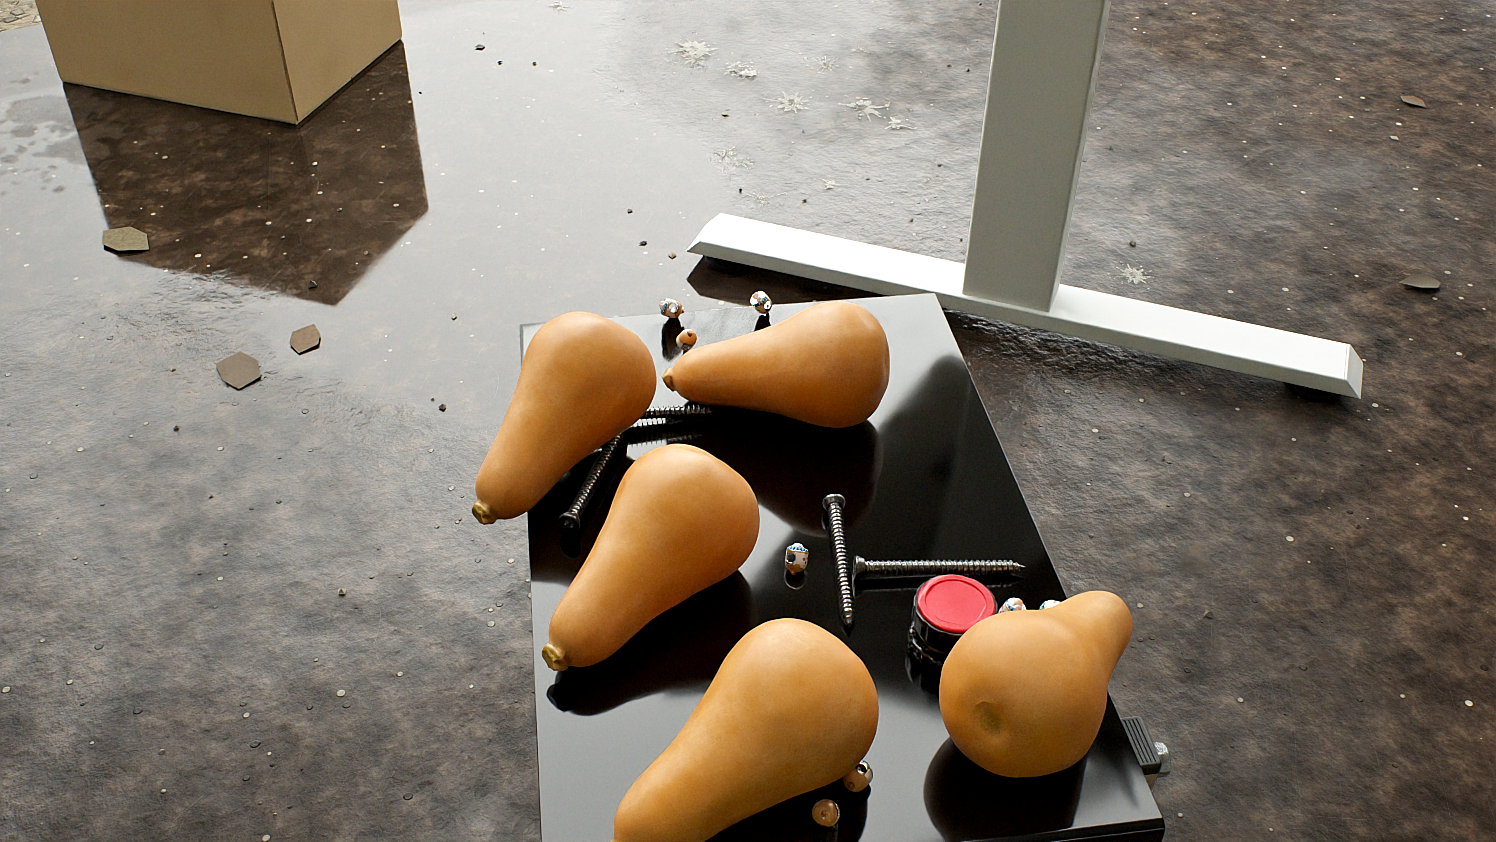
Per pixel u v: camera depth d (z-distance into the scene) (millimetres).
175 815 974
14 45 1887
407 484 1233
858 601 668
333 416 1303
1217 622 1120
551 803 580
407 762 1009
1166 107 1786
